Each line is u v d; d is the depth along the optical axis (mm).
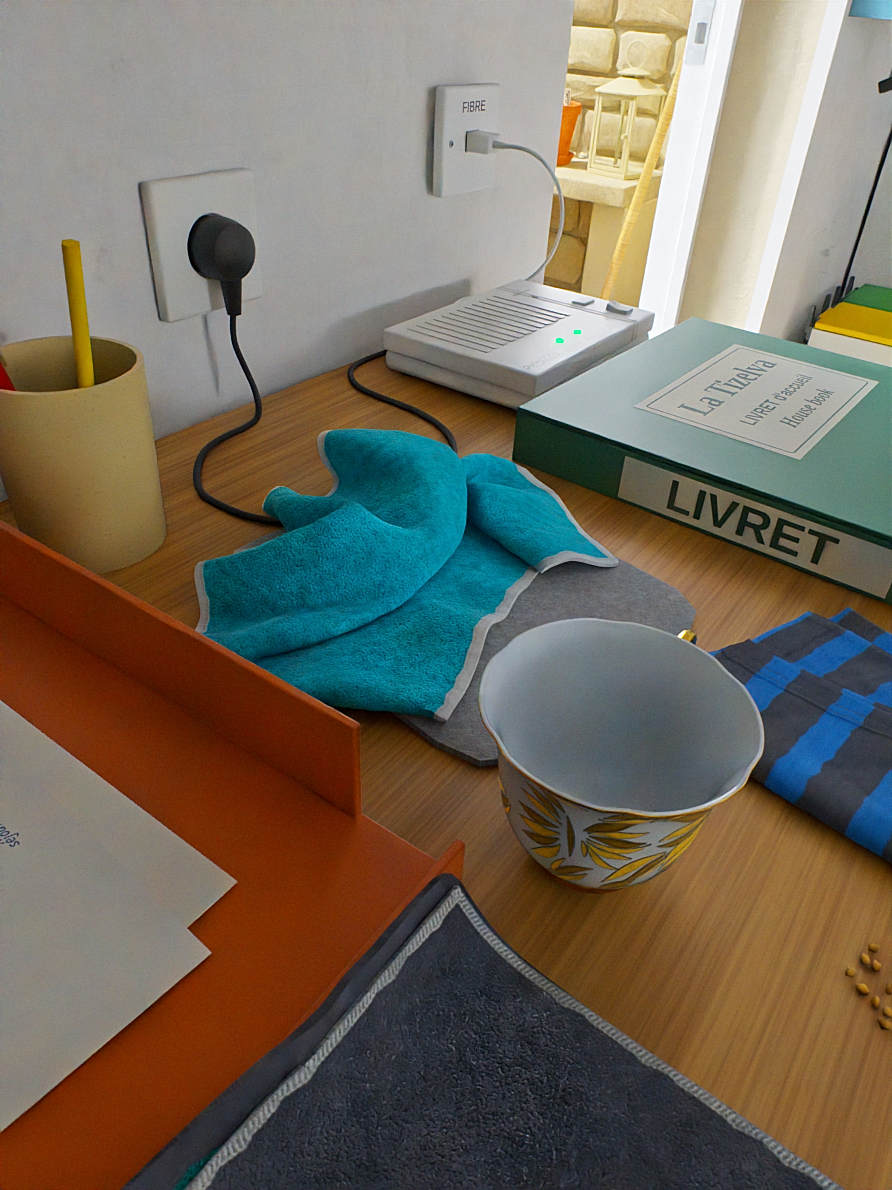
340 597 395
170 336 551
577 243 2605
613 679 305
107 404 385
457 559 445
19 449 385
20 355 419
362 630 391
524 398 602
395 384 653
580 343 646
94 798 306
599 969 268
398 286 722
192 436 562
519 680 290
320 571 391
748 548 479
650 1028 254
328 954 263
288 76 550
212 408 604
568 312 708
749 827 318
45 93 433
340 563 393
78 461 391
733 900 292
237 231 521
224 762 325
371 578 395
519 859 301
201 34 490
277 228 590
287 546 390
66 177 458
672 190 1648
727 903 291
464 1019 245
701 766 285
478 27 681
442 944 255
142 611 327
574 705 310
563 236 2627
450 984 251
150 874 281
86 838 290
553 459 536
